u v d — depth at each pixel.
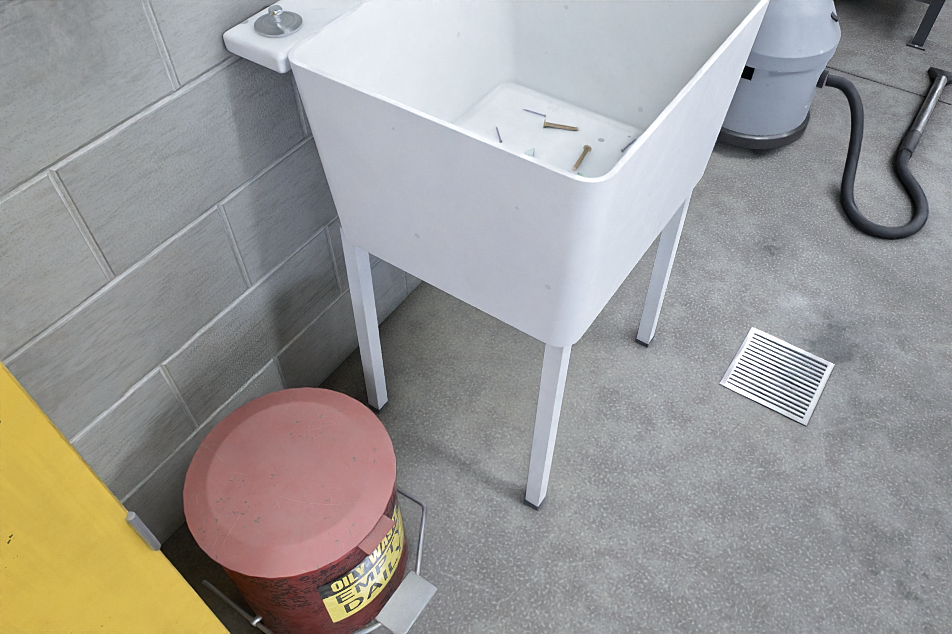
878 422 1.613
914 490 1.508
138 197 1.036
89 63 0.891
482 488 1.518
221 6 1.013
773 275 1.896
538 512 1.483
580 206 0.848
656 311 1.643
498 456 1.565
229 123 1.116
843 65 2.524
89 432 1.151
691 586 1.386
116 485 1.255
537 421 1.275
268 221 1.287
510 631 1.336
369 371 1.534
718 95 1.104
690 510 1.484
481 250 1.023
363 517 1.071
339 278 1.557
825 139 2.260
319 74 0.958
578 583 1.391
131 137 0.984
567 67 1.389
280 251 1.350
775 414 1.627
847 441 1.583
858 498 1.498
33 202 0.908
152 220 1.074
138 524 0.574
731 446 1.577
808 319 1.801
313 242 1.423
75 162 0.932
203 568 1.414
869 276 1.892
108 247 1.031
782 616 1.349
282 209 1.304
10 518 0.472
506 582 1.393
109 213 1.008
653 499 1.499
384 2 1.107
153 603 0.648
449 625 1.343
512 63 1.454
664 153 0.982
